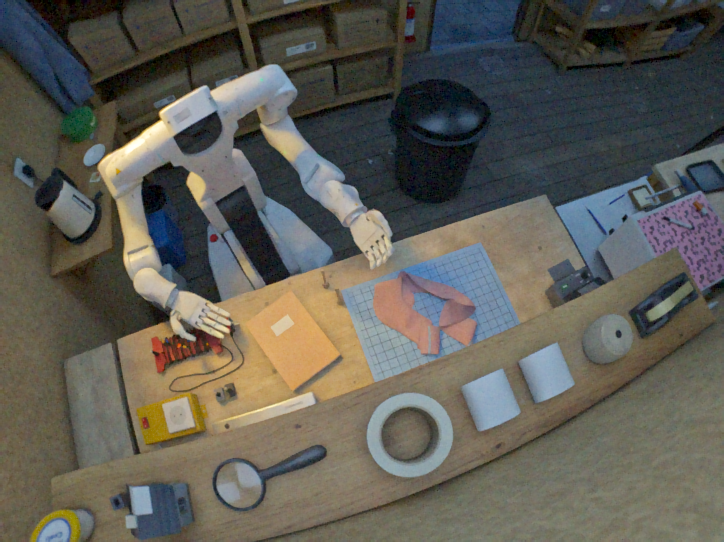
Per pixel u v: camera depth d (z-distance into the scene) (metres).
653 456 0.241
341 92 2.448
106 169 0.824
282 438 0.561
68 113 1.407
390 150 2.449
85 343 1.239
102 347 1.082
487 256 1.192
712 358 0.405
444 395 0.585
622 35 2.842
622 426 0.366
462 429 0.566
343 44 2.074
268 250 1.513
